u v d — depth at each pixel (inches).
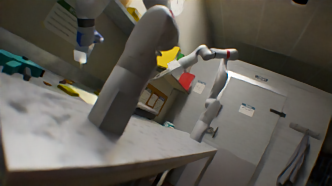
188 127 97.38
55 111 10.46
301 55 84.59
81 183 6.68
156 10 14.06
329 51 68.04
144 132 20.24
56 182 5.50
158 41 15.07
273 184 69.88
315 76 93.02
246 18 84.68
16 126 5.95
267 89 85.91
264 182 71.95
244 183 75.51
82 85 41.98
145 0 18.25
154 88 79.46
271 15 72.25
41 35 30.67
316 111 71.76
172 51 68.27
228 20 94.95
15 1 23.76
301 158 64.09
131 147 12.29
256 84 89.27
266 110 82.90
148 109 44.09
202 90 101.32
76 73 40.65
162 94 88.97
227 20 95.46
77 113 12.97
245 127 84.70
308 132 67.98
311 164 65.37
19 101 8.28
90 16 20.60
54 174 5.27
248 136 82.60
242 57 127.90
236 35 105.00
